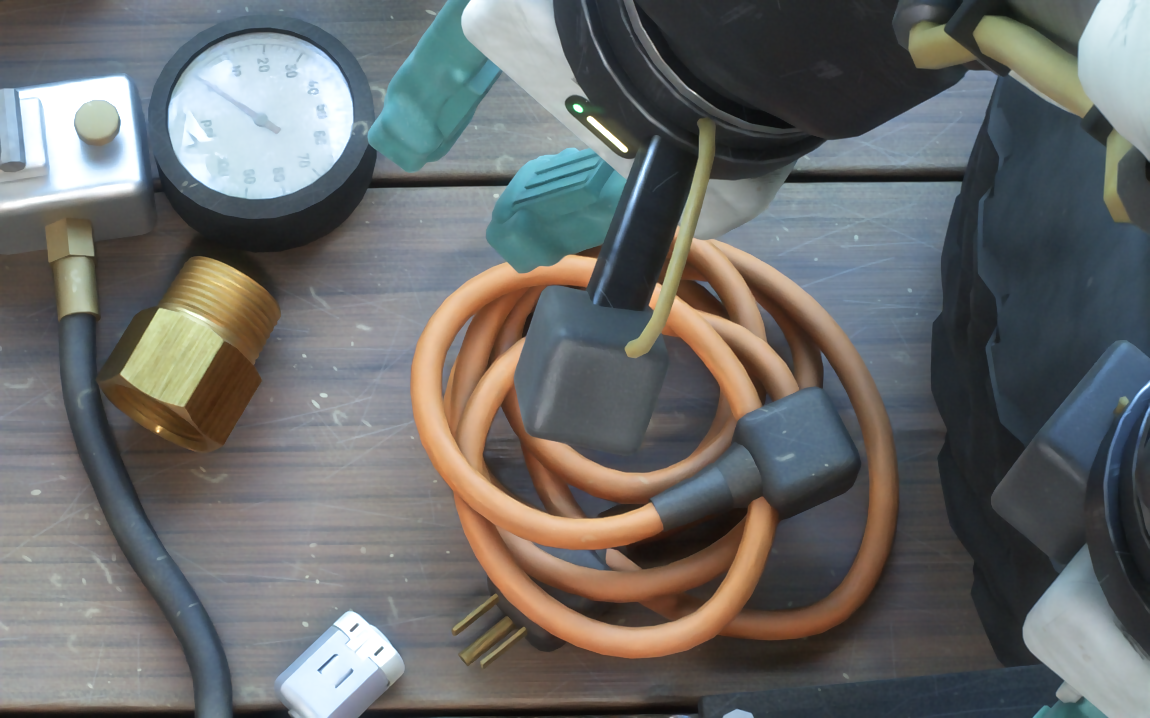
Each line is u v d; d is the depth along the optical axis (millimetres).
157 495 865
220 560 857
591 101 584
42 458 870
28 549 860
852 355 850
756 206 604
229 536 860
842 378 852
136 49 917
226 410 847
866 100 544
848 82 542
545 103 612
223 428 848
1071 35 396
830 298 881
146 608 853
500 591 821
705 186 560
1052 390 731
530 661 844
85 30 919
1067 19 394
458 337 880
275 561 857
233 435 871
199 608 842
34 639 850
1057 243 738
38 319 885
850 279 883
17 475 868
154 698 843
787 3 529
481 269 887
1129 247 726
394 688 843
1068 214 738
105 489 850
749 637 834
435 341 830
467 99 658
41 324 885
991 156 769
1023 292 745
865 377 849
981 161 773
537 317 570
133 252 892
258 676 845
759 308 881
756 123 576
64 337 862
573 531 810
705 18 545
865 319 879
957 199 855
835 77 542
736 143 579
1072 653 551
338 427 871
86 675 846
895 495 845
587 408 560
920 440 865
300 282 887
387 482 865
